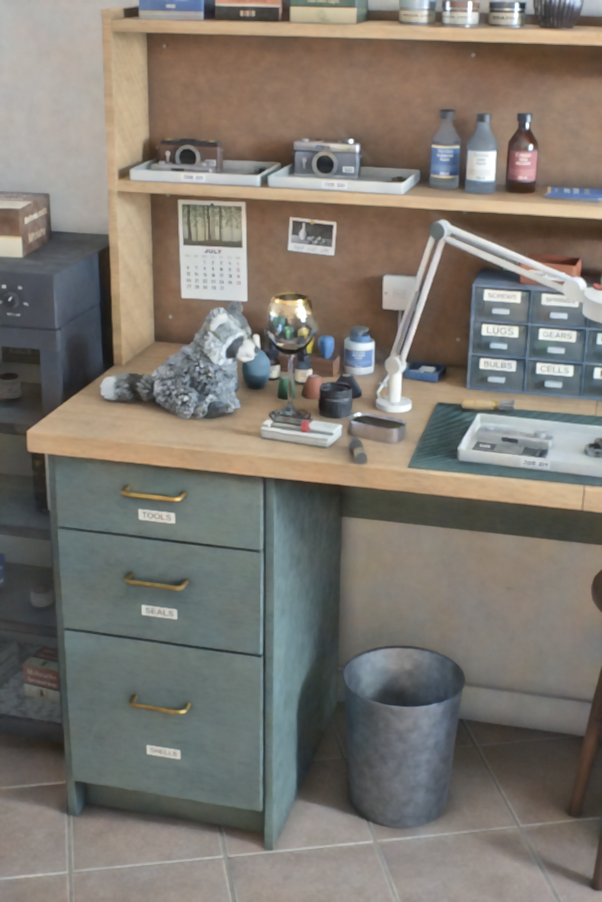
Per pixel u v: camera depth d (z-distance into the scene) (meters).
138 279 2.874
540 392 2.674
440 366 2.806
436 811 2.774
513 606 3.025
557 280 2.612
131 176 2.689
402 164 2.736
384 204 2.576
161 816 2.781
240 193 2.641
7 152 2.962
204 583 2.490
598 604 2.463
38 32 2.851
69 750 2.723
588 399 2.652
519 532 2.907
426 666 2.851
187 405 2.517
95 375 2.824
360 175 2.753
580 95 2.603
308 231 2.833
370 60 2.681
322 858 2.658
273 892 2.560
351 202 2.591
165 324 2.989
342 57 2.693
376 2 2.656
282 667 2.603
